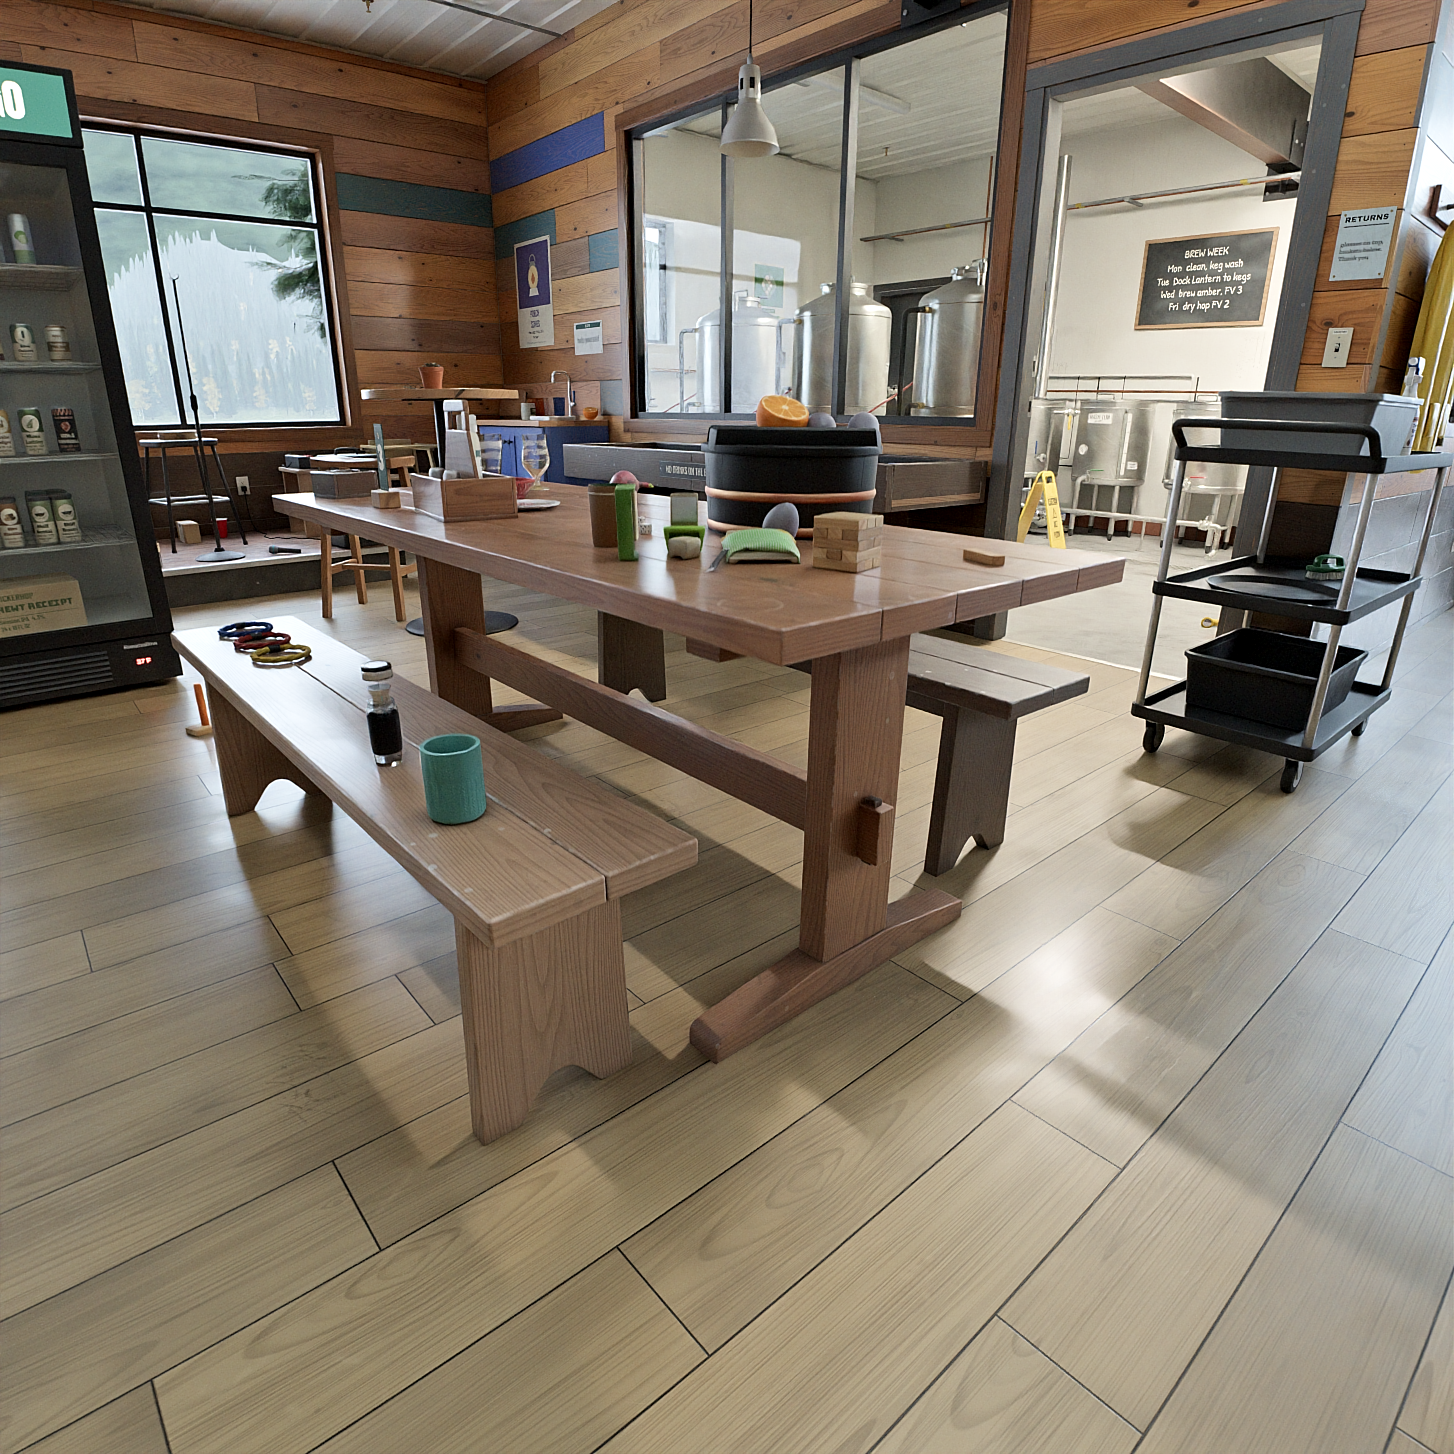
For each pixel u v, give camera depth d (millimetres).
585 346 5710
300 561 4783
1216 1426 848
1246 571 2747
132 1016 1437
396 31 5086
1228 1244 1049
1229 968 1591
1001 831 2040
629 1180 1147
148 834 2062
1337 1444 826
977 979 1564
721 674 3350
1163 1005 1492
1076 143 7031
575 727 2787
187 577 4435
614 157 5065
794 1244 1058
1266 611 2207
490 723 2690
